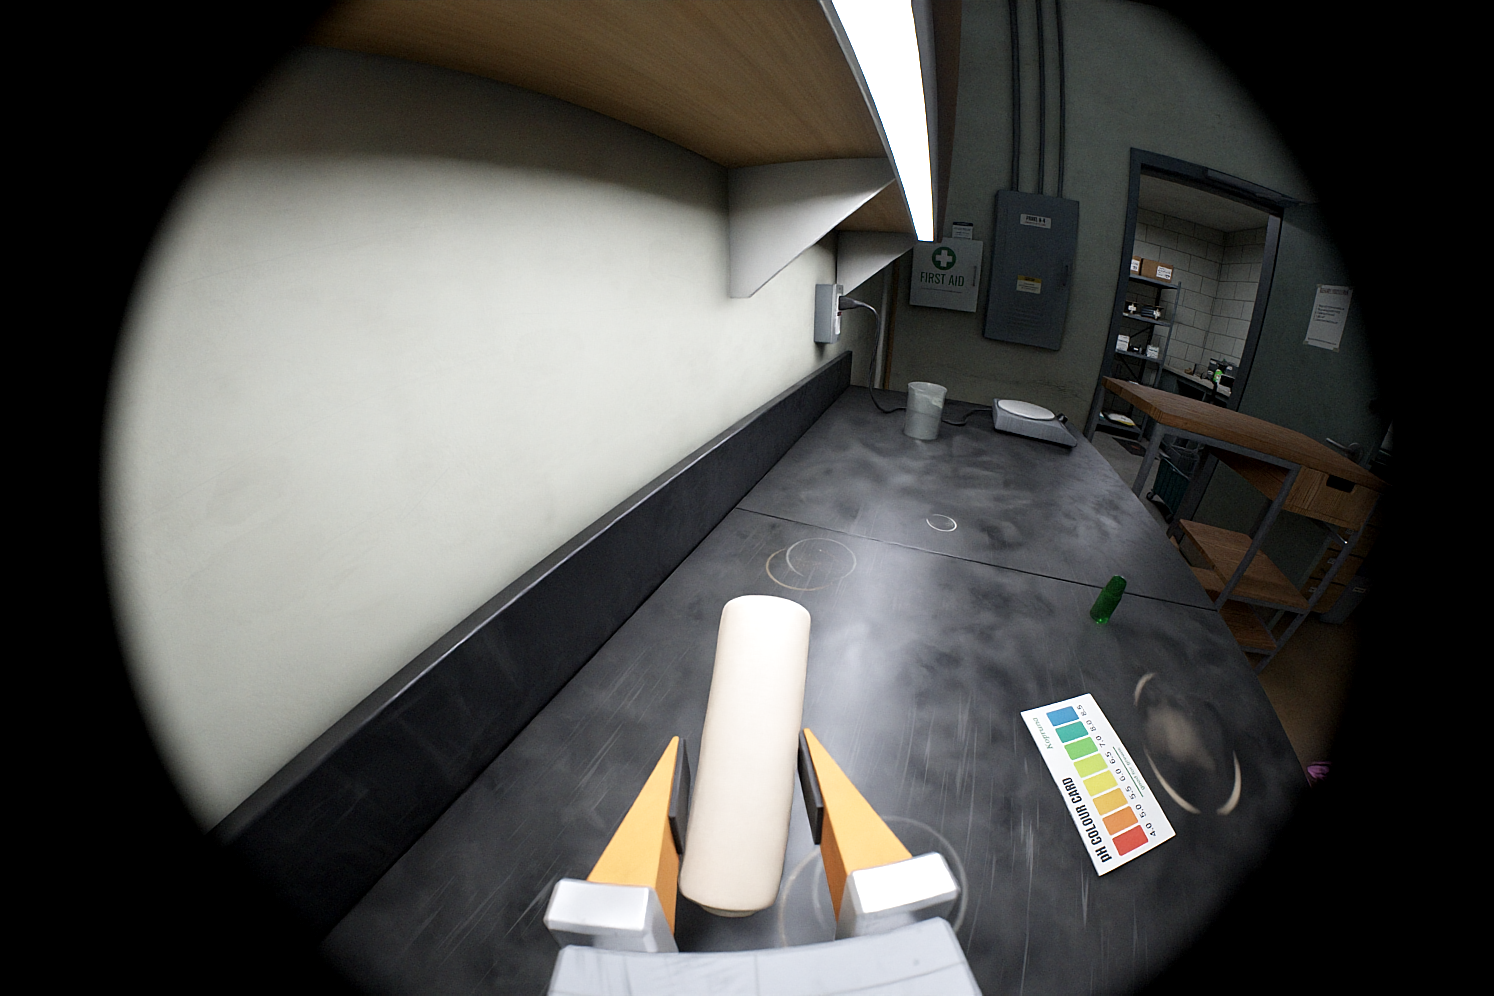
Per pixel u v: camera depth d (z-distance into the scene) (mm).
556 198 208
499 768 210
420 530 181
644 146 258
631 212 271
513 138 165
